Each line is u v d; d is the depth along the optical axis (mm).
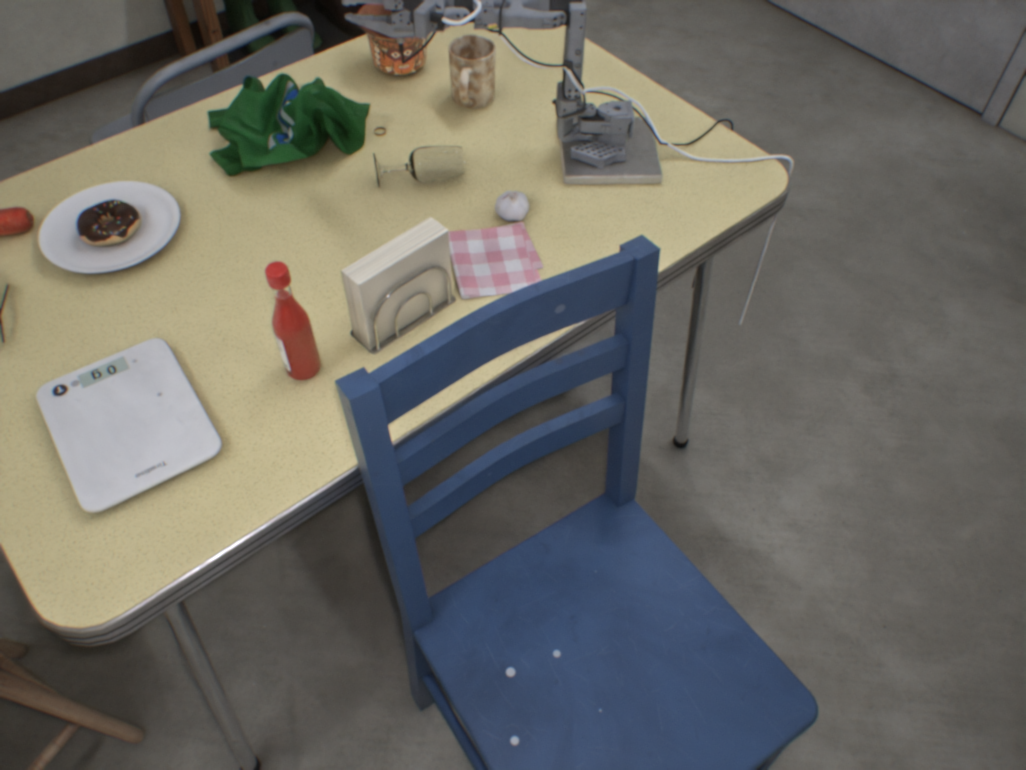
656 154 1417
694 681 1206
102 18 2710
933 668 1685
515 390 1060
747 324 2223
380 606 1747
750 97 2827
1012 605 1766
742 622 1260
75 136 2657
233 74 1611
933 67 2822
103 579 969
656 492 1917
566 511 1885
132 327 1196
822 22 3054
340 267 1272
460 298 1237
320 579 1781
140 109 1536
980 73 2714
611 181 1389
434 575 1790
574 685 1201
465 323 947
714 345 2179
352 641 1702
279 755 1572
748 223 1364
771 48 3005
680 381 2108
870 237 2428
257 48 2811
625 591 1286
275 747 1580
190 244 1297
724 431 2019
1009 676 1677
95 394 1103
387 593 1764
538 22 1223
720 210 1359
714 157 1439
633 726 1168
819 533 1860
